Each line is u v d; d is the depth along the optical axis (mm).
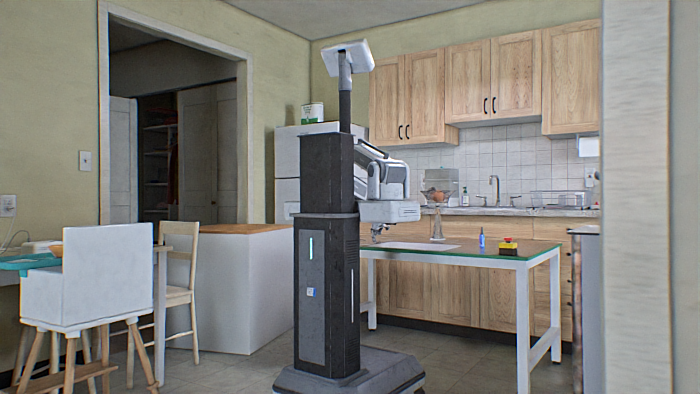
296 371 2020
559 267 2924
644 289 534
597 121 3189
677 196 530
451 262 2441
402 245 2750
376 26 4430
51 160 2776
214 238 3158
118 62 5192
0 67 2575
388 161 2101
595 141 3231
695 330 522
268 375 2732
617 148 547
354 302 1982
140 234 1909
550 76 3333
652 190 530
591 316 1664
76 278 1703
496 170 3849
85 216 2934
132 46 5021
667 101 523
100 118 3001
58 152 2808
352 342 1969
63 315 1673
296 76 4651
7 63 2601
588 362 1670
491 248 2607
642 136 534
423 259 2524
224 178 4408
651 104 530
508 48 3490
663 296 525
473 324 3328
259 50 4219
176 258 3004
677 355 530
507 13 3813
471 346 3244
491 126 3871
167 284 3261
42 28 2747
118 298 1832
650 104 531
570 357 3035
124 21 3204
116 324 3869
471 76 3633
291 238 3714
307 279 1986
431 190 3157
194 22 3630
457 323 3389
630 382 541
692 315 523
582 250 1678
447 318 3427
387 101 4010
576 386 1686
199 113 4583
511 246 2316
